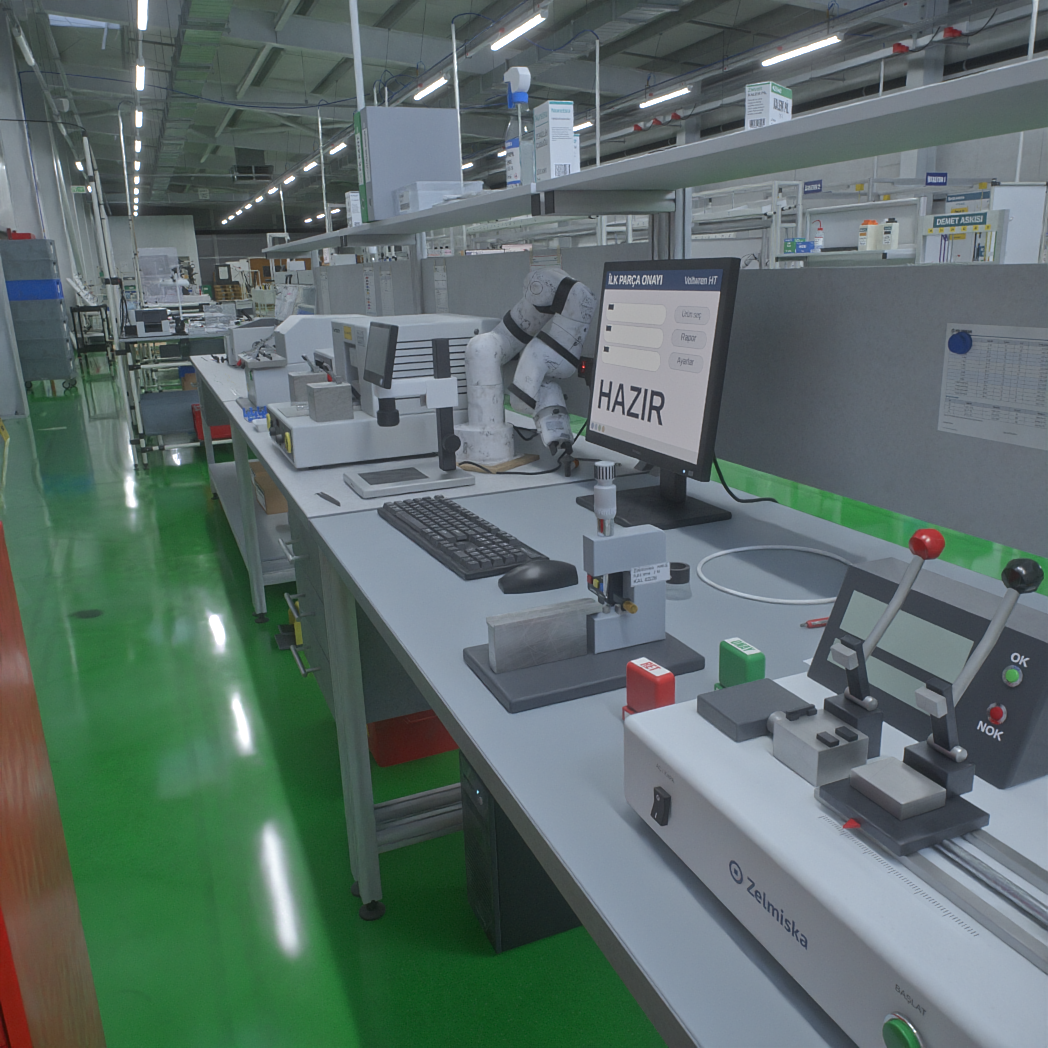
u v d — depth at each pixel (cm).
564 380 237.7
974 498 122.3
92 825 223.2
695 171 140.8
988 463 119.5
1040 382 110.9
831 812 58.4
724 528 151.9
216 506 529.9
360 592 129.7
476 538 143.9
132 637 339.9
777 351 156.2
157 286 1790.9
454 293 310.0
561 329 190.9
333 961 176.2
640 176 145.7
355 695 174.0
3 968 50.8
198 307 1189.6
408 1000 166.1
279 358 301.6
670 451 149.9
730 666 89.5
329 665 185.6
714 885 62.0
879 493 138.5
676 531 151.3
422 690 102.8
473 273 290.1
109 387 1145.2
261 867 205.0
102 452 710.7
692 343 144.0
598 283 213.0
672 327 149.3
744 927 61.2
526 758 83.2
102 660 320.3
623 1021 159.8
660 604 102.8
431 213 228.2
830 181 1495.2
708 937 60.4
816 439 150.0
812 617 113.2
